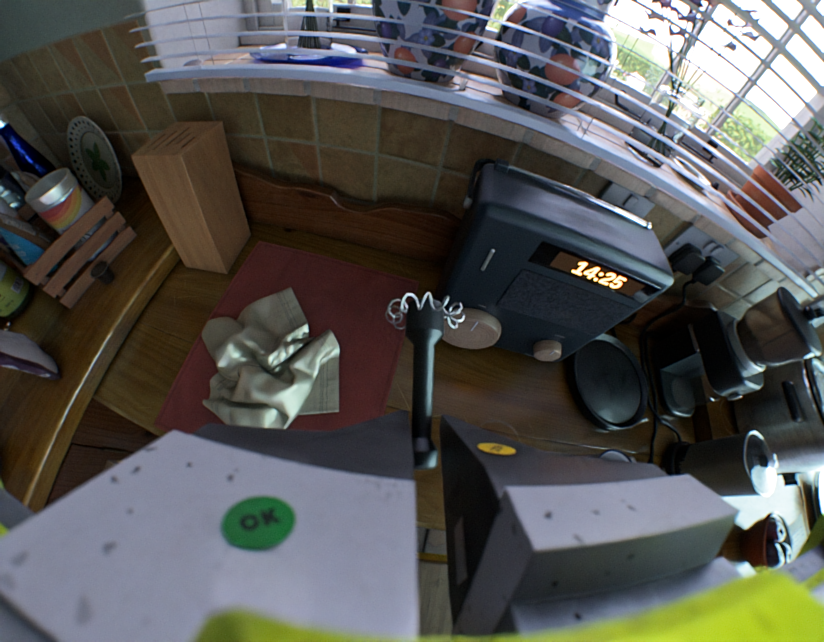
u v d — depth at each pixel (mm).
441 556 293
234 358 345
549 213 229
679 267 366
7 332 199
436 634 217
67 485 258
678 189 266
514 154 337
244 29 378
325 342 376
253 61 326
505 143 327
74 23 187
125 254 378
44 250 260
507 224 229
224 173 355
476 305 343
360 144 373
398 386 387
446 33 250
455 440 67
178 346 359
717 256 342
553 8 205
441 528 303
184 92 297
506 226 231
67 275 291
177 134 286
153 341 354
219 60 336
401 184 423
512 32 243
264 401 313
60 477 247
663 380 439
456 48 274
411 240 467
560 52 229
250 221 499
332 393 365
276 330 396
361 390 376
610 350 455
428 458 83
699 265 347
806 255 293
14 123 298
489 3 226
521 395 406
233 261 444
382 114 327
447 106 290
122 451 374
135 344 345
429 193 427
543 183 256
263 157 415
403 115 324
